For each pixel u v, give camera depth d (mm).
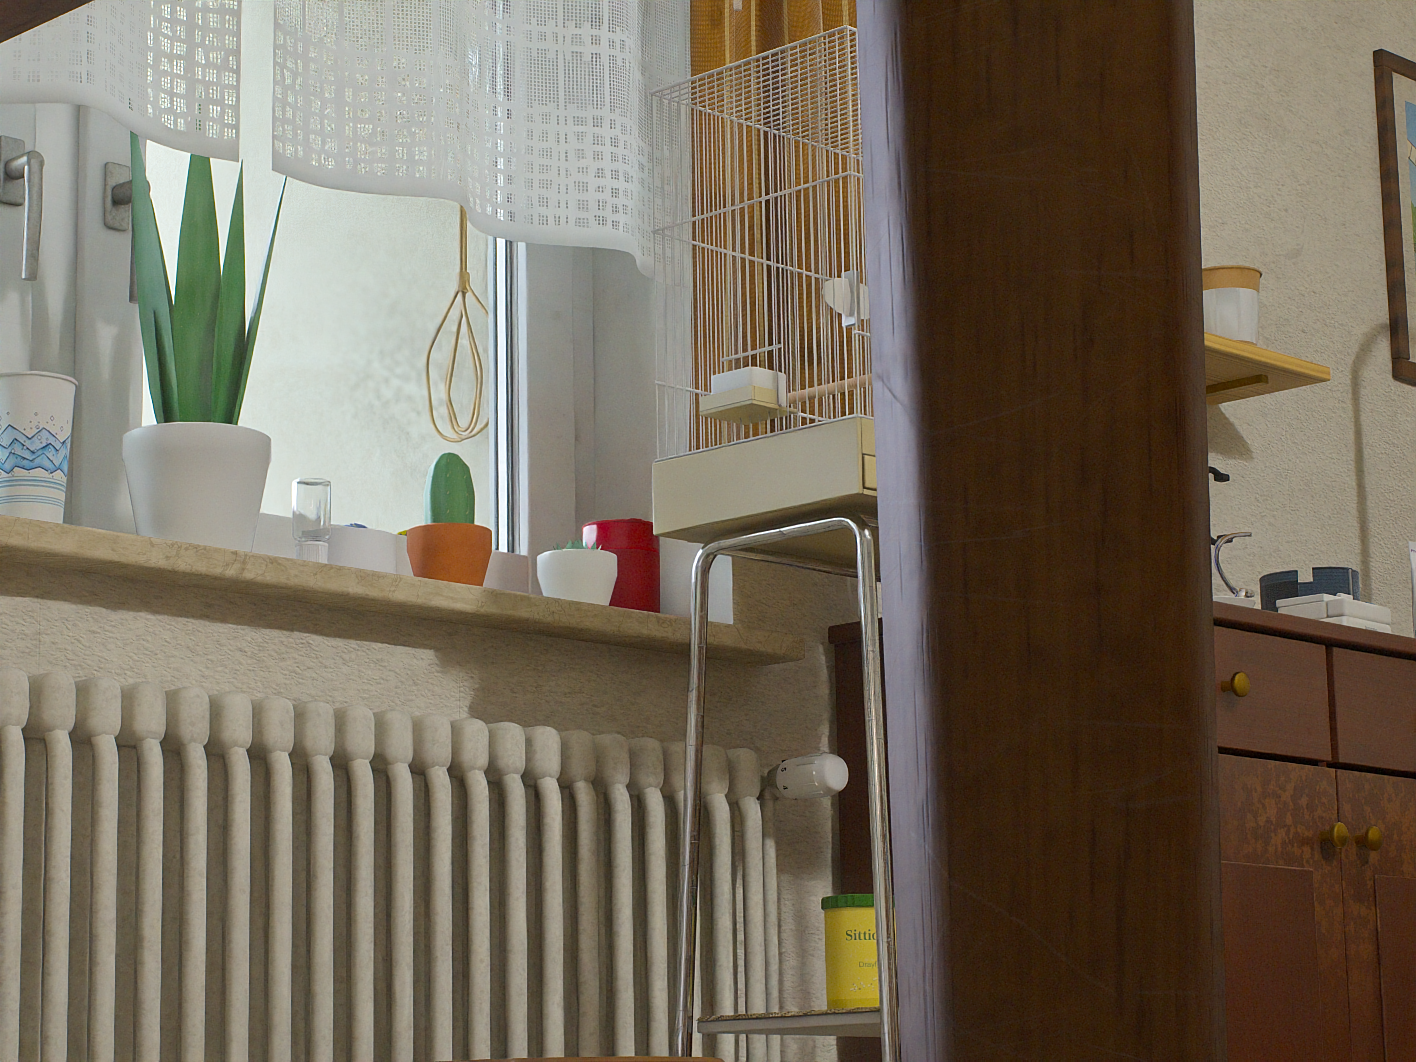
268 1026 3011
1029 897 318
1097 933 316
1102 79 332
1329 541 4686
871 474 3090
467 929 3292
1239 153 4666
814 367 3482
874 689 3072
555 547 3843
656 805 3399
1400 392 4889
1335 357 4771
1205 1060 321
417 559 3441
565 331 3908
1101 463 325
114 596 3120
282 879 3026
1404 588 4815
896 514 336
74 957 2899
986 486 325
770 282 3662
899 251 337
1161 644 324
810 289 3624
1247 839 3713
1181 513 328
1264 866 3721
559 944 3269
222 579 3144
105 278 3422
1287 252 4719
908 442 334
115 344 3419
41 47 3044
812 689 3829
